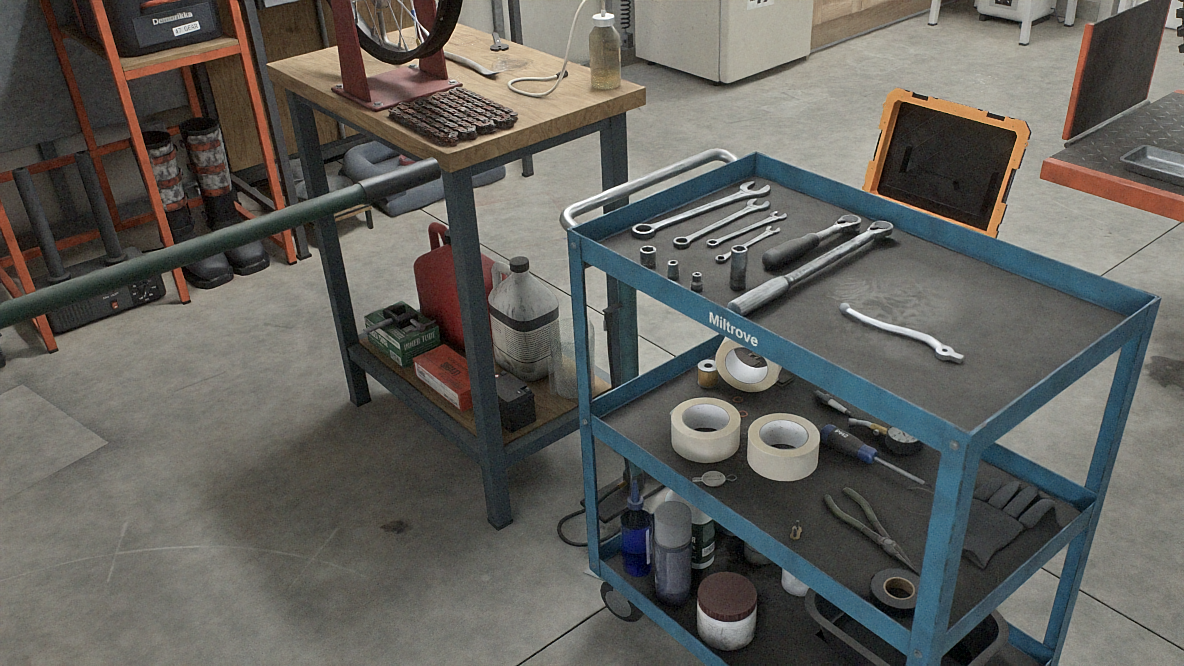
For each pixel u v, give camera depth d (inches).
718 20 175.39
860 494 64.74
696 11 178.44
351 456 100.20
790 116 169.49
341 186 142.44
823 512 63.53
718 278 61.11
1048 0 201.27
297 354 116.02
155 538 91.80
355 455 100.30
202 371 114.03
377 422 104.61
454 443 91.17
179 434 104.52
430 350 97.99
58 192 137.80
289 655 79.97
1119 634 77.92
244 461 100.35
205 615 83.86
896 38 201.10
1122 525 87.48
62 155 137.13
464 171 73.12
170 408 108.41
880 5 204.73
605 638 79.85
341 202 64.08
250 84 121.25
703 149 159.69
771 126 166.24
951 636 53.82
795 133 163.30
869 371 52.42
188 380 112.67
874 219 66.50
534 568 86.46
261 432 104.14
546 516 91.73
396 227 141.90
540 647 79.42
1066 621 66.31
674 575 73.53
